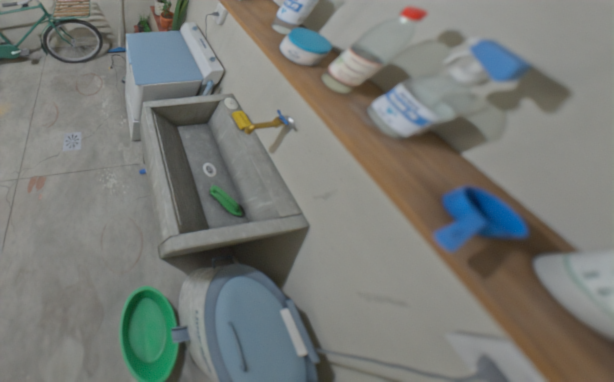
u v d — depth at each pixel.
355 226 0.677
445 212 0.383
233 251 1.379
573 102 0.349
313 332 0.849
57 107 2.126
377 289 0.630
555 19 0.359
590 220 0.342
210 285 0.874
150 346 1.103
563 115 0.357
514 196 0.405
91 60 2.618
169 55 1.500
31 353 1.082
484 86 0.430
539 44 0.373
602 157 0.331
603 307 0.278
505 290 0.314
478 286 0.317
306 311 0.875
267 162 0.998
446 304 0.498
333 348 0.772
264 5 0.907
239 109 1.205
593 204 0.339
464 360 0.452
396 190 0.407
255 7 0.893
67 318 1.166
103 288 1.249
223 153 1.253
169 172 0.996
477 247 0.349
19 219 1.474
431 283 0.520
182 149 1.282
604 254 0.290
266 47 0.706
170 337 1.095
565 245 0.353
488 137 0.429
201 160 1.264
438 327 0.513
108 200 1.566
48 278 1.273
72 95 2.235
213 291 0.862
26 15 2.409
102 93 2.262
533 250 0.348
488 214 0.371
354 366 0.706
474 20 0.437
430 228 0.366
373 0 0.597
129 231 1.440
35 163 1.740
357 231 0.672
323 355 0.812
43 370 1.047
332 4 0.703
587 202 0.343
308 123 0.814
